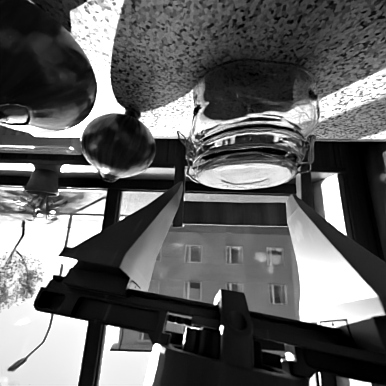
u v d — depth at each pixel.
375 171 0.710
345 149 0.815
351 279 0.079
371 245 0.721
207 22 0.125
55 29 0.101
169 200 0.117
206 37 0.134
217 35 0.133
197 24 0.127
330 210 0.811
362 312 0.073
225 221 0.573
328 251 0.092
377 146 0.707
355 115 0.213
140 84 0.178
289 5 0.116
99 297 0.092
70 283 0.088
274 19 0.123
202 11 0.120
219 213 0.579
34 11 0.096
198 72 0.163
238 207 0.582
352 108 0.202
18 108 0.102
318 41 0.136
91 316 0.090
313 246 0.103
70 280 0.089
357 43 0.137
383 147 0.686
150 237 0.102
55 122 0.118
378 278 0.074
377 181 0.701
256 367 0.081
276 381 0.057
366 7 0.116
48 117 0.113
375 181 0.708
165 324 0.090
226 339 0.062
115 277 0.089
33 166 0.814
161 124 0.242
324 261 0.095
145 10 0.120
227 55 0.147
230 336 0.062
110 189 0.955
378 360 0.065
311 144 0.145
